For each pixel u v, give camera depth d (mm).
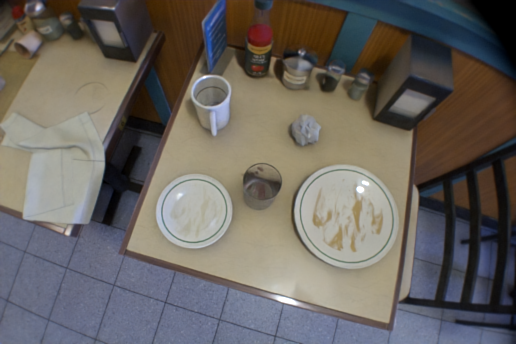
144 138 1475
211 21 558
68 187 609
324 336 1225
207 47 613
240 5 634
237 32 718
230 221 574
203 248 580
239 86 681
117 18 560
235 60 702
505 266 556
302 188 590
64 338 1217
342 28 607
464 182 1051
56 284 1280
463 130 787
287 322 1242
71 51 717
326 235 579
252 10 639
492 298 562
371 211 592
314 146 639
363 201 597
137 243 582
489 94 623
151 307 1258
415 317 1241
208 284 1284
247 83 683
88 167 623
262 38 574
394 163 629
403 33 571
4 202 605
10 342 1204
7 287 1272
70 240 1335
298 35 673
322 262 572
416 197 903
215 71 693
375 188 593
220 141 642
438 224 1355
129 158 1402
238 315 1250
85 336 1221
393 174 622
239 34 723
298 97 673
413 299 814
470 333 1214
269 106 666
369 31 590
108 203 1383
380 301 552
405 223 593
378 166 627
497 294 551
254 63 632
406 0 472
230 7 647
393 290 557
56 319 1238
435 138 871
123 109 666
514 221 1192
